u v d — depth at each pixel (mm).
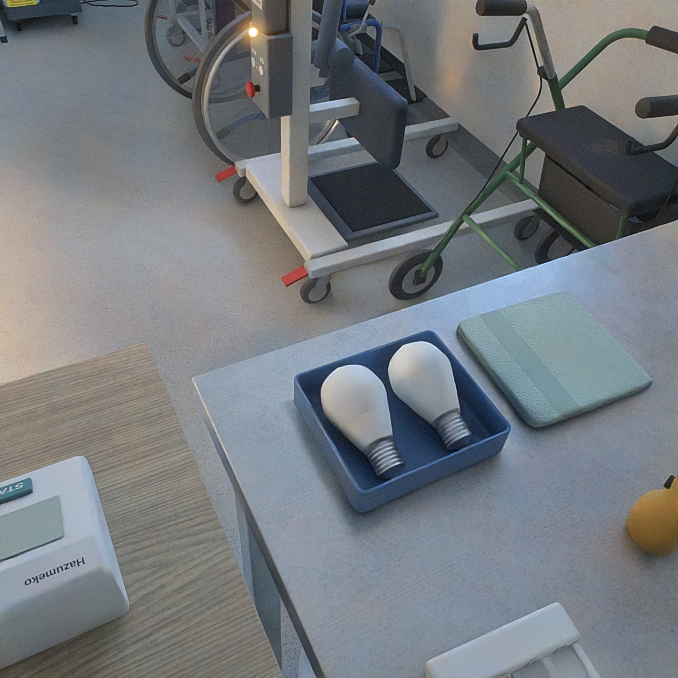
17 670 426
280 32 1612
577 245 1633
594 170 1422
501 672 420
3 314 1873
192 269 2058
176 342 1839
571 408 593
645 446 583
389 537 507
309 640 451
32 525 430
